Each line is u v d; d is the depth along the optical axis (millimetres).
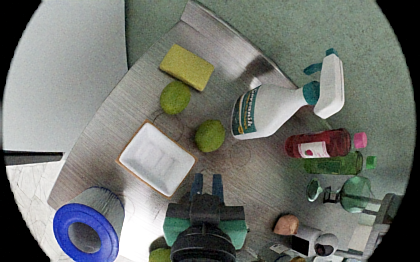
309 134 407
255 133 341
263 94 325
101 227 183
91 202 212
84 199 210
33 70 245
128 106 350
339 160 376
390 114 270
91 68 518
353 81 295
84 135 309
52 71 320
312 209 496
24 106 267
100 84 677
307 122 496
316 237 388
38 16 170
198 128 363
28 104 280
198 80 388
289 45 336
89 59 468
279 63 397
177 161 348
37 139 388
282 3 260
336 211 552
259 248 410
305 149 403
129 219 317
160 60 387
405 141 272
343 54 265
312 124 489
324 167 421
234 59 456
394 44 162
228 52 444
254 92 354
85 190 272
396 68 189
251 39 383
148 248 319
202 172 387
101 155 318
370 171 481
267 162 449
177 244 127
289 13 271
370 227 971
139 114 357
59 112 465
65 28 271
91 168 306
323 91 206
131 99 354
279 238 437
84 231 221
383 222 293
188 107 396
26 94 257
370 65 235
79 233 202
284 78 411
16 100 227
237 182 412
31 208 699
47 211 756
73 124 628
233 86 443
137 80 363
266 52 392
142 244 316
